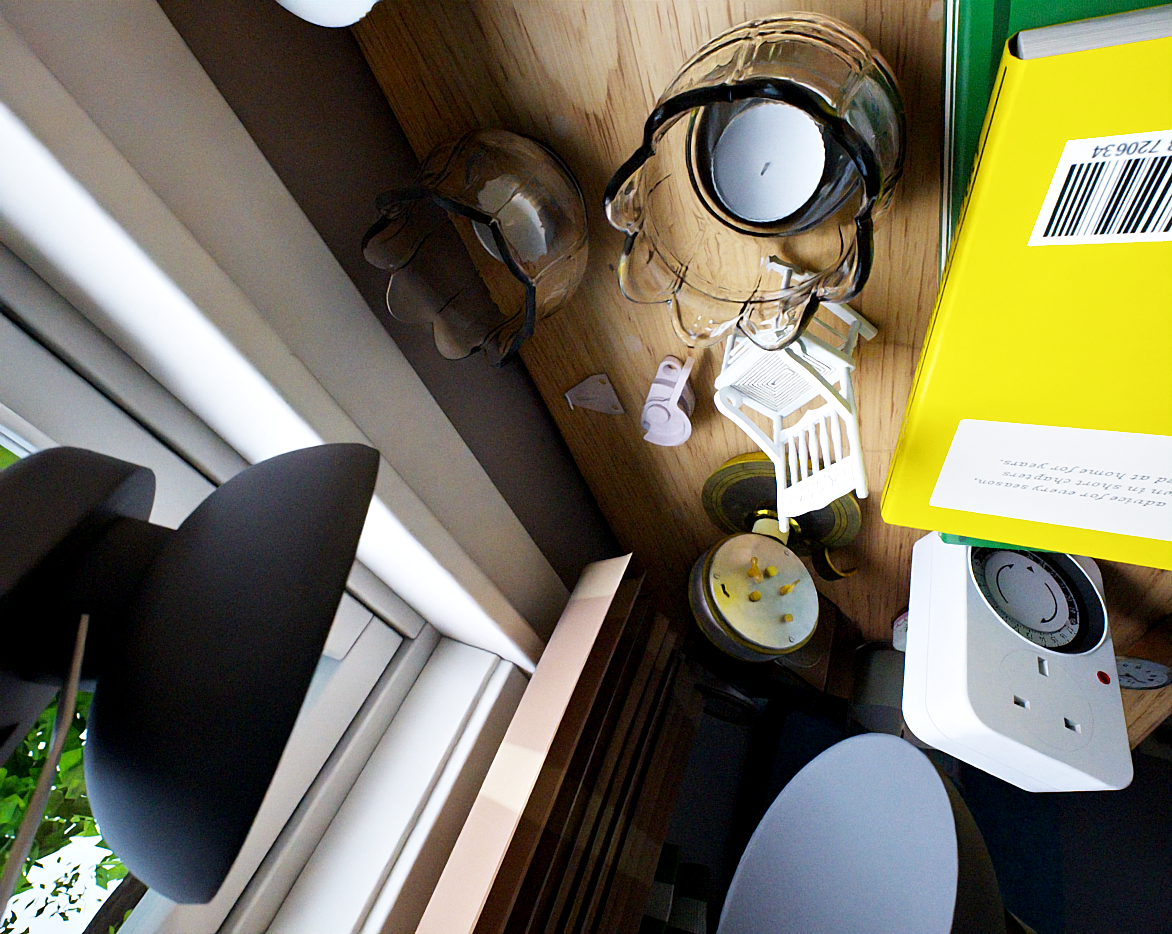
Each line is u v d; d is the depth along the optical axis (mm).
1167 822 879
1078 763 219
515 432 370
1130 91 115
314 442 216
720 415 316
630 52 196
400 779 332
